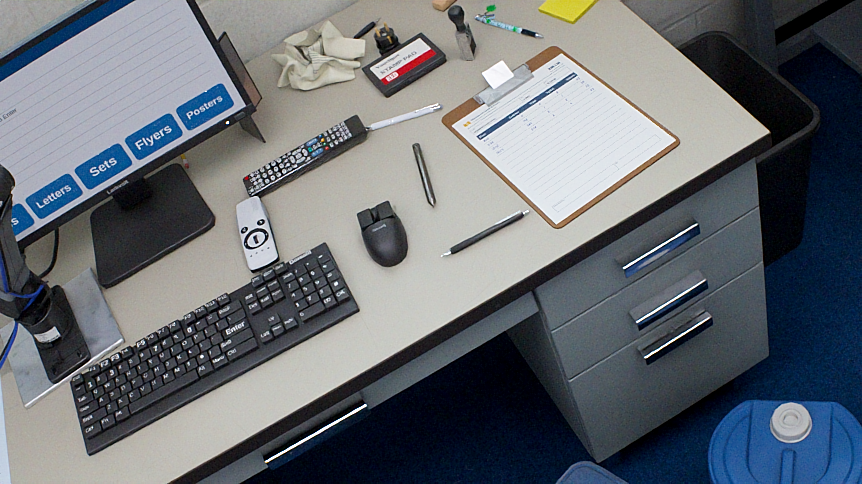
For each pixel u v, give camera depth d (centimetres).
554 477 200.8
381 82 170.6
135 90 151.1
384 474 212.7
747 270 166.1
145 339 149.5
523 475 203.2
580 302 151.4
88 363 152.1
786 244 213.1
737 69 210.5
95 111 150.4
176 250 162.8
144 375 145.5
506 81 162.6
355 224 154.5
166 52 149.6
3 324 164.7
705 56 213.5
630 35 162.7
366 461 215.9
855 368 194.7
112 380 146.6
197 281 157.0
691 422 199.1
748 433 158.3
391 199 155.5
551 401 211.8
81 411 144.8
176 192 169.4
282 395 138.7
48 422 148.2
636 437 184.9
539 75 162.5
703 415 199.2
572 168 148.2
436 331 138.2
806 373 197.6
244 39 186.9
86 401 145.6
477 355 224.4
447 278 142.9
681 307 163.9
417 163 157.1
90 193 158.1
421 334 138.3
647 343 165.5
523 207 146.8
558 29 168.6
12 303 146.2
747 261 164.0
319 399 136.9
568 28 168.1
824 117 236.3
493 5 177.3
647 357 164.1
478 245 144.9
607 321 157.4
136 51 147.5
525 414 211.7
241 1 181.6
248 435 136.2
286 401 137.9
